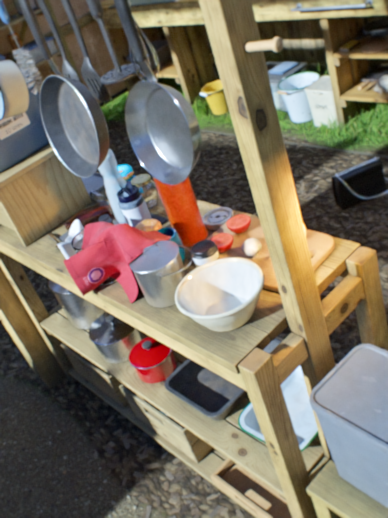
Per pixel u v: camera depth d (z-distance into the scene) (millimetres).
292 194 1122
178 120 1105
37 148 1909
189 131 1095
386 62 3951
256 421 1685
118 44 5033
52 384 2623
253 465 1579
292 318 1268
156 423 2069
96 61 5137
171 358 1931
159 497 2011
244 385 1268
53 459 2296
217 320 1243
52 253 1837
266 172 1058
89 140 1397
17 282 2307
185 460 2012
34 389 2662
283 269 1184
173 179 1152
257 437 1590
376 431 1144
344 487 1354
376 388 1225
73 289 1780
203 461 1986
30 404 2590
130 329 2033
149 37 5216
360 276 1376
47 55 1276
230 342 1274
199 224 1605
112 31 4965
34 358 2527
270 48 910
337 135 3707
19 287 2318
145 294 1444
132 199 1698
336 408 1215
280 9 3479
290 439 1339
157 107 1137
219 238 1527
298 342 1271
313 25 4198
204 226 1630
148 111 1164
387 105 3779
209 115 4667
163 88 1037
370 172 2984
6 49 4604
